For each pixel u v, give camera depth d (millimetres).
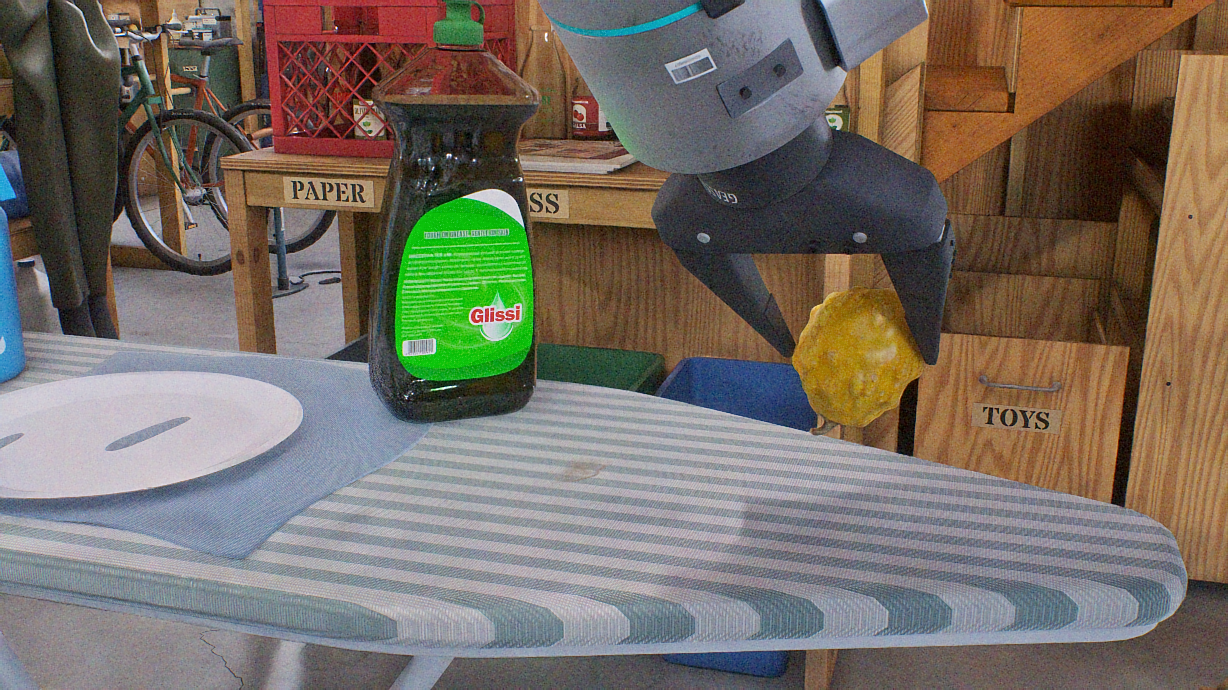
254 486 713
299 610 590
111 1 7593
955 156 2372
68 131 3195
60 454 757
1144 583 603
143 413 830
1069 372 2406
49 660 2198
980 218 3067
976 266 3101
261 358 959
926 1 2287
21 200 3291
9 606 2390
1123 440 3039
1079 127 3216
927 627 595
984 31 3220
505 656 595
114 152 3307
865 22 425
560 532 655
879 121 2170
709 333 2414
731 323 2396
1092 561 623
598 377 2459
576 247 2446
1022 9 2271
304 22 2086
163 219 5192
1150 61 2840
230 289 4922
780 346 623
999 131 2337
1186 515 2414
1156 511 2429
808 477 730
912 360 596
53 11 3102
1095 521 670
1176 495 2410
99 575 621
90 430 798
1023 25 2276
